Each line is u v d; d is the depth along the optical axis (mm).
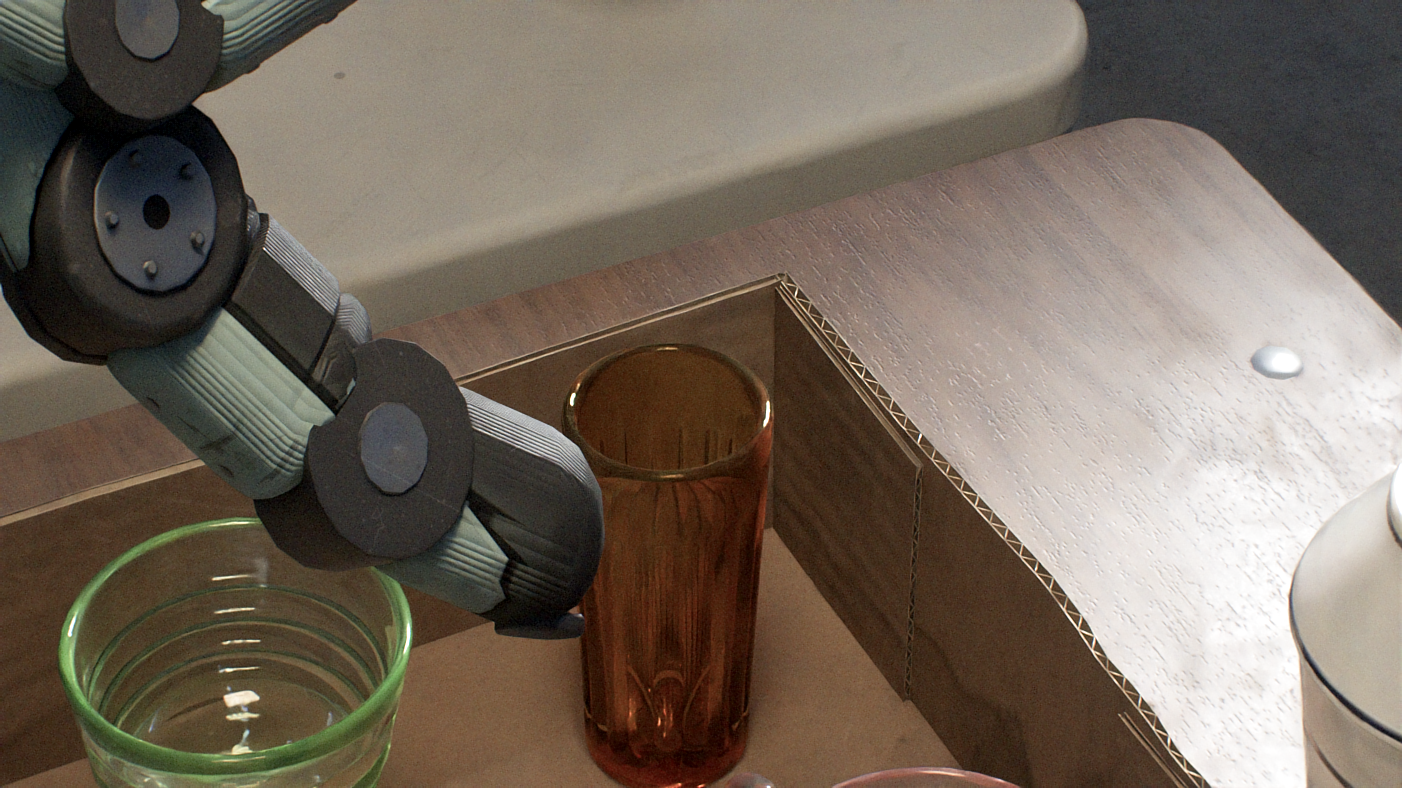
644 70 1397
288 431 515
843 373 1123
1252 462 1221
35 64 493
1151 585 1174
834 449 1136
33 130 502
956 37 1416
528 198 1333
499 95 1384
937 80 1393
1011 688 1068
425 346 1266
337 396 517
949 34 1417
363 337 521
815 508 1156
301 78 1392
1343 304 1287
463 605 536
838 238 1316
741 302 1147
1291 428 1235
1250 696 1134
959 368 1259
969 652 1087
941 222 1323
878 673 1135
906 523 1102
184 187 506
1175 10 3040
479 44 1410
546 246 1330
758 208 1363
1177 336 1273
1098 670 1020
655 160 1352
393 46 1409
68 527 1070
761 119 1373
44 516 1066
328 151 1355
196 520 1089
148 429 1231
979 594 1076
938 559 1094
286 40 508
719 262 1304
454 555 526
